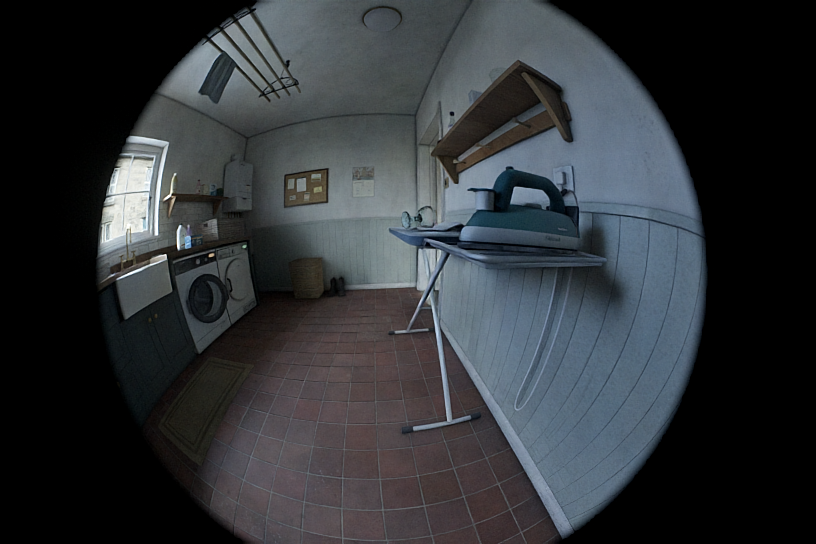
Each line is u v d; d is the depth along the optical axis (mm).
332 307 2163
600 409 220
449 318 1533
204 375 748
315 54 789
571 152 335
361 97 1719
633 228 189
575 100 220
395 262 2773
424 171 2334
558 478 219
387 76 1331
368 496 386
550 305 493
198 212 1292
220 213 1744
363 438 682
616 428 128
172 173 691
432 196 2421
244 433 513
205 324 1081
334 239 2583
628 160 147
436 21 496
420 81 1424
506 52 351
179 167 771
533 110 415
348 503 338
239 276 1670
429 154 2278
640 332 164
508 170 270
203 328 1044
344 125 2173
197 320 982
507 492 321
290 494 302
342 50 826
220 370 868
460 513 283
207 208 1450
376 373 1156
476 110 547
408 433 721
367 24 504
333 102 1734
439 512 305
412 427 726
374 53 937
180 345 692
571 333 409
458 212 1248
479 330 1032
